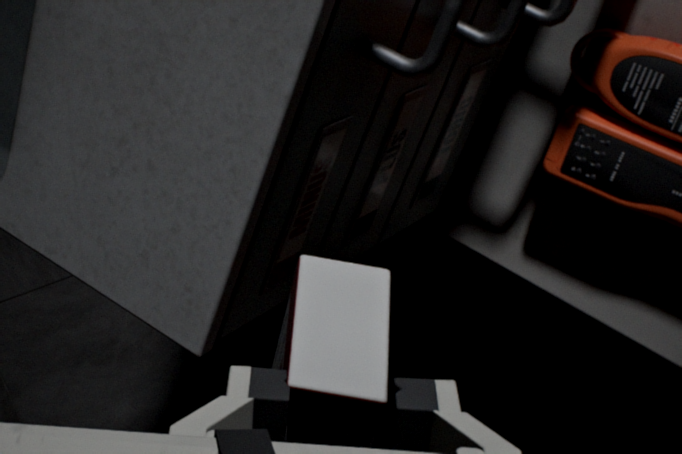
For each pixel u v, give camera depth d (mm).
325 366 297
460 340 1663
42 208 579
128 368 2003
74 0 529
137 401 2017
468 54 644
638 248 715
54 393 2114
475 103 702
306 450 251
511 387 1646
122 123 537
